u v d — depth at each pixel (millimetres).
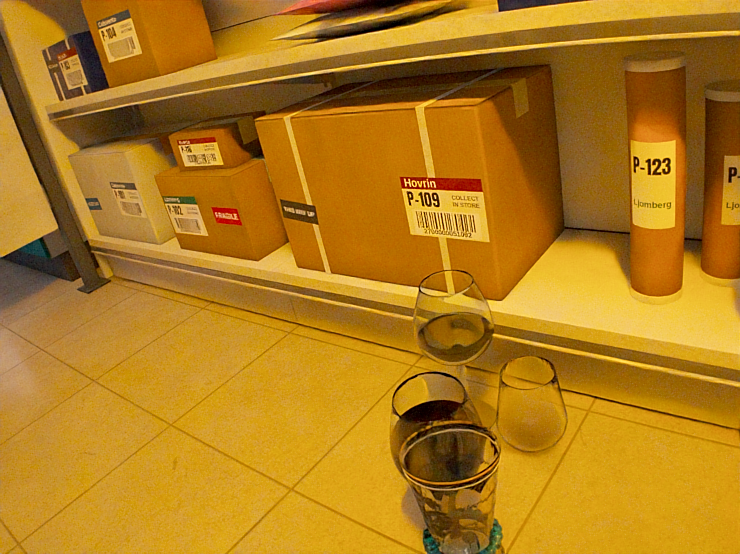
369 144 809
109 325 1353
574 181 923
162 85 1046
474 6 876
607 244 889
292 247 1036
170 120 1535
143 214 1332
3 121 1347
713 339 630
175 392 1032
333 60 777
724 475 620
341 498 729
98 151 1362
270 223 1141
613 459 686
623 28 536
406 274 892
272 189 1132
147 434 934
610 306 737
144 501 791
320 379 976
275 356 1072
